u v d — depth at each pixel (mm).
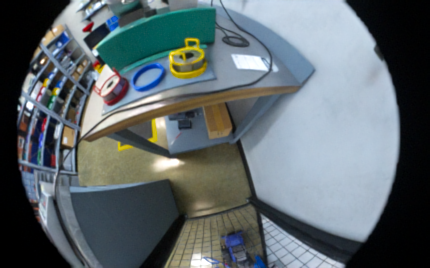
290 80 247
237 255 447
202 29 231
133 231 278
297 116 313
